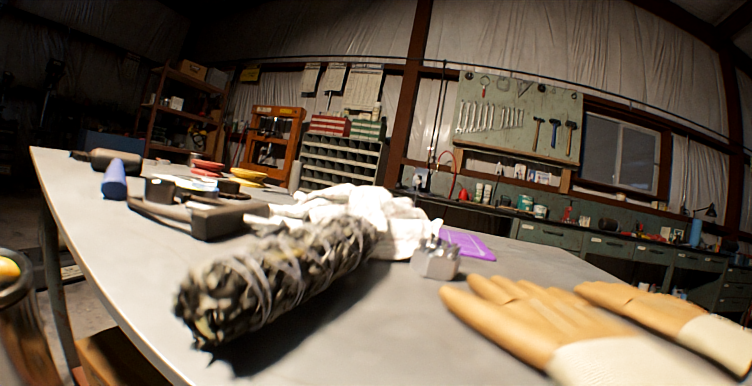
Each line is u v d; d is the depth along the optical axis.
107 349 0.408
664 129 1.944
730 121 1.592
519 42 2.605
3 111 1.180
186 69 2.232
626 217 2.027
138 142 1.867
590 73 2.356
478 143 2.347
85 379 0.356
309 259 0.143
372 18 3.107
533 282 0.283
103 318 0.810
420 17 2.729
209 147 2.909
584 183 2.336
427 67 2.686
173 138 4.139
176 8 3.498
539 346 0.108
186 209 0.274
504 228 2.341
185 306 0.089
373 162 2.683
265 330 0.117
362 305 0.171
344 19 3.234
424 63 2.919
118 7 2.515
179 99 2.224
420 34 2.720
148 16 3.106
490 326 0.137
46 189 0.165
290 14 3.500
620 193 2.114
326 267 0.157
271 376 0.086
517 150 2.244
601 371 0.075
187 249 0.183
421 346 0.131
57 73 1.646
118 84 3.007
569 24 2.423
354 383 0.094
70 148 2.412
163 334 0.085
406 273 0.258
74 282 0.898
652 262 1.472
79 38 2.095
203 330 0.075
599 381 0.070
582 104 2.168
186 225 0.218
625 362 0.076
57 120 1.928
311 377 0.092
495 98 2.425
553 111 2.257
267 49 3.570
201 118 2.532
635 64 2.164
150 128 1.963
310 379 0.091
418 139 2.887
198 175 0.682
